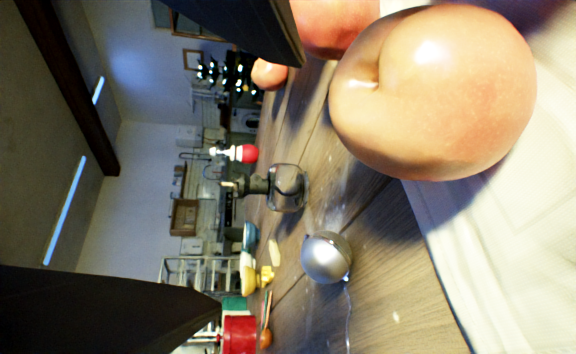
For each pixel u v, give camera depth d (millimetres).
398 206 227
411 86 110
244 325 932
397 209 228
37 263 3541
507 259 138
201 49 4860
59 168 3886
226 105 5565
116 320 62
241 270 1095
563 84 120
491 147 115
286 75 669
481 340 148
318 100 443
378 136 123
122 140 5853
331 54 262
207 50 4879
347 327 300
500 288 140
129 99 5650
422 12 115
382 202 250
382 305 240
